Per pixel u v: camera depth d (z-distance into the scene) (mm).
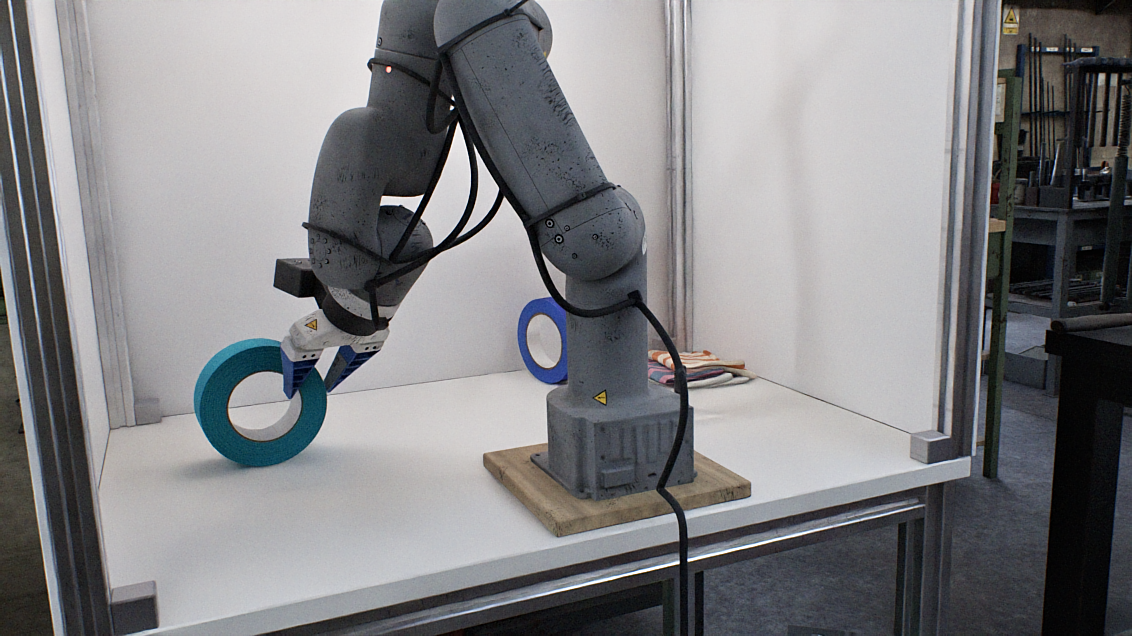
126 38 1122
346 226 845
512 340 1391
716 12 1329
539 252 767
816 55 1138
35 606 2145
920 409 1037
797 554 2672
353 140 834
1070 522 1763
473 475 961
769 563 2621
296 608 706
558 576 807
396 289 922
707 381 1263
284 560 775
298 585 730
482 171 1330
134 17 1122
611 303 859
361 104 1246
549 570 802
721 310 1398
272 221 1225
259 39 1182
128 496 930
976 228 926
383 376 1320
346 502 898
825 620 2304
